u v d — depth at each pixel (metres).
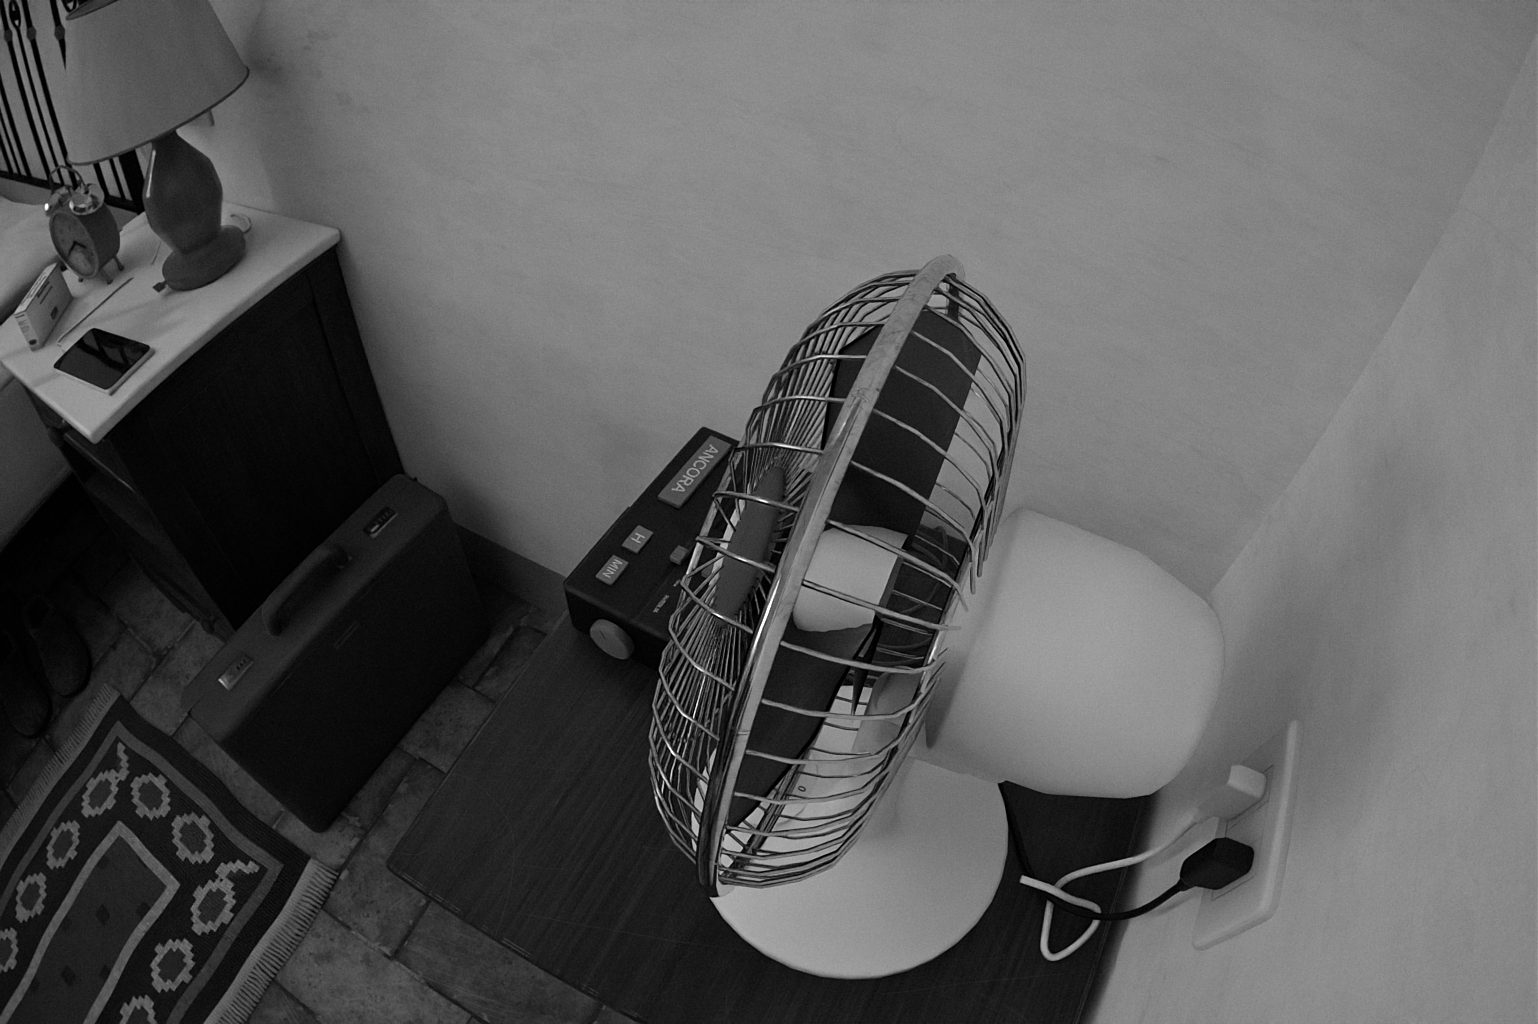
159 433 0.699
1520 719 0.207
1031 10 0.406
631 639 0.569
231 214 0.824
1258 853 0.362
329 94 0.661
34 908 0.802
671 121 0.566
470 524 1.181
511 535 1.146
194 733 1.054
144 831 0.934
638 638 0.567
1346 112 0.359
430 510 0.978
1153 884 0.507
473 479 1.080
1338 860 0.294
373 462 1.074
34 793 0.918
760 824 0.379
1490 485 0.274
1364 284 0.429
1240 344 0.506
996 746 0.288
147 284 0.734
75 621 1.128
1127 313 0.532
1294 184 0.409
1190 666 0.274
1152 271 0.501
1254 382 0.521
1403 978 0.209
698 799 0.530
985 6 0.415
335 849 0.993
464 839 0.506
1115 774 0.283
